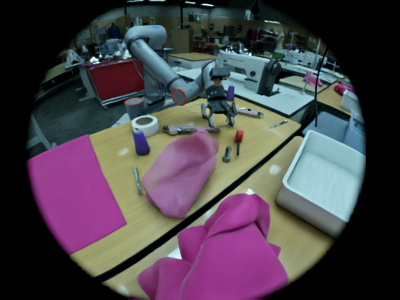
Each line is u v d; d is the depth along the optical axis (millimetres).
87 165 516
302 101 980
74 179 464
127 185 461
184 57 2155
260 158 562
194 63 2015
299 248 318
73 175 477
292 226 363
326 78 1710
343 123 806
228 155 525
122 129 705
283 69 1952
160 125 735
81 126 2071
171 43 4521
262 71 976
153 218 383
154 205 412
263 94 1042
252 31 8704
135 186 459
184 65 2164
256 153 584
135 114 903
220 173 504
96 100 2824
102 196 423
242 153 583
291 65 2187
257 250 171
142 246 328
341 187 437
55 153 559
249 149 602
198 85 654
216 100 577
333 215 287
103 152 577
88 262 285
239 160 553
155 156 564
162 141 636
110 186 455
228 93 941
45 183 443
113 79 2254
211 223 285
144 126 634
